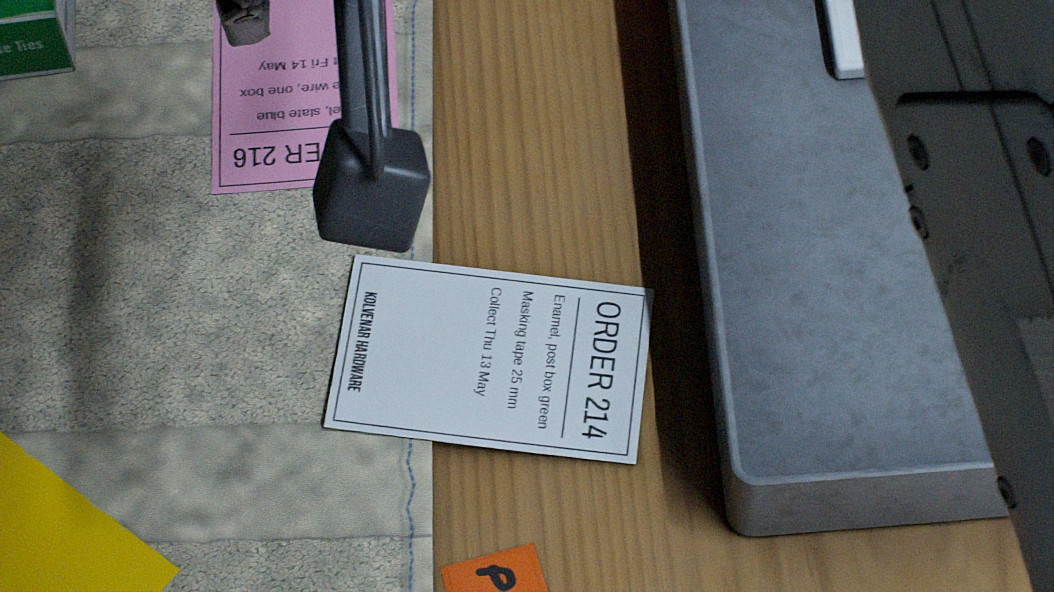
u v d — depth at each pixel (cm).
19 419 74.6
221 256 77.5
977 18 23.4
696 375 75.0
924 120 25.3
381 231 56.4
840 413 73.6
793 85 80.2
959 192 25.3
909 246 76.7
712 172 78.5
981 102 24.0
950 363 74.3
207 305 76.6
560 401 74.4
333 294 76.6
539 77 81.3
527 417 74.1
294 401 74.6
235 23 66.5
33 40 79.9
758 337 75.1
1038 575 27.2
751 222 77.4
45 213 78.7
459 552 72.1
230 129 80.0
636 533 72.2
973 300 26.0
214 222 78.2
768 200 77.8
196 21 82.7
